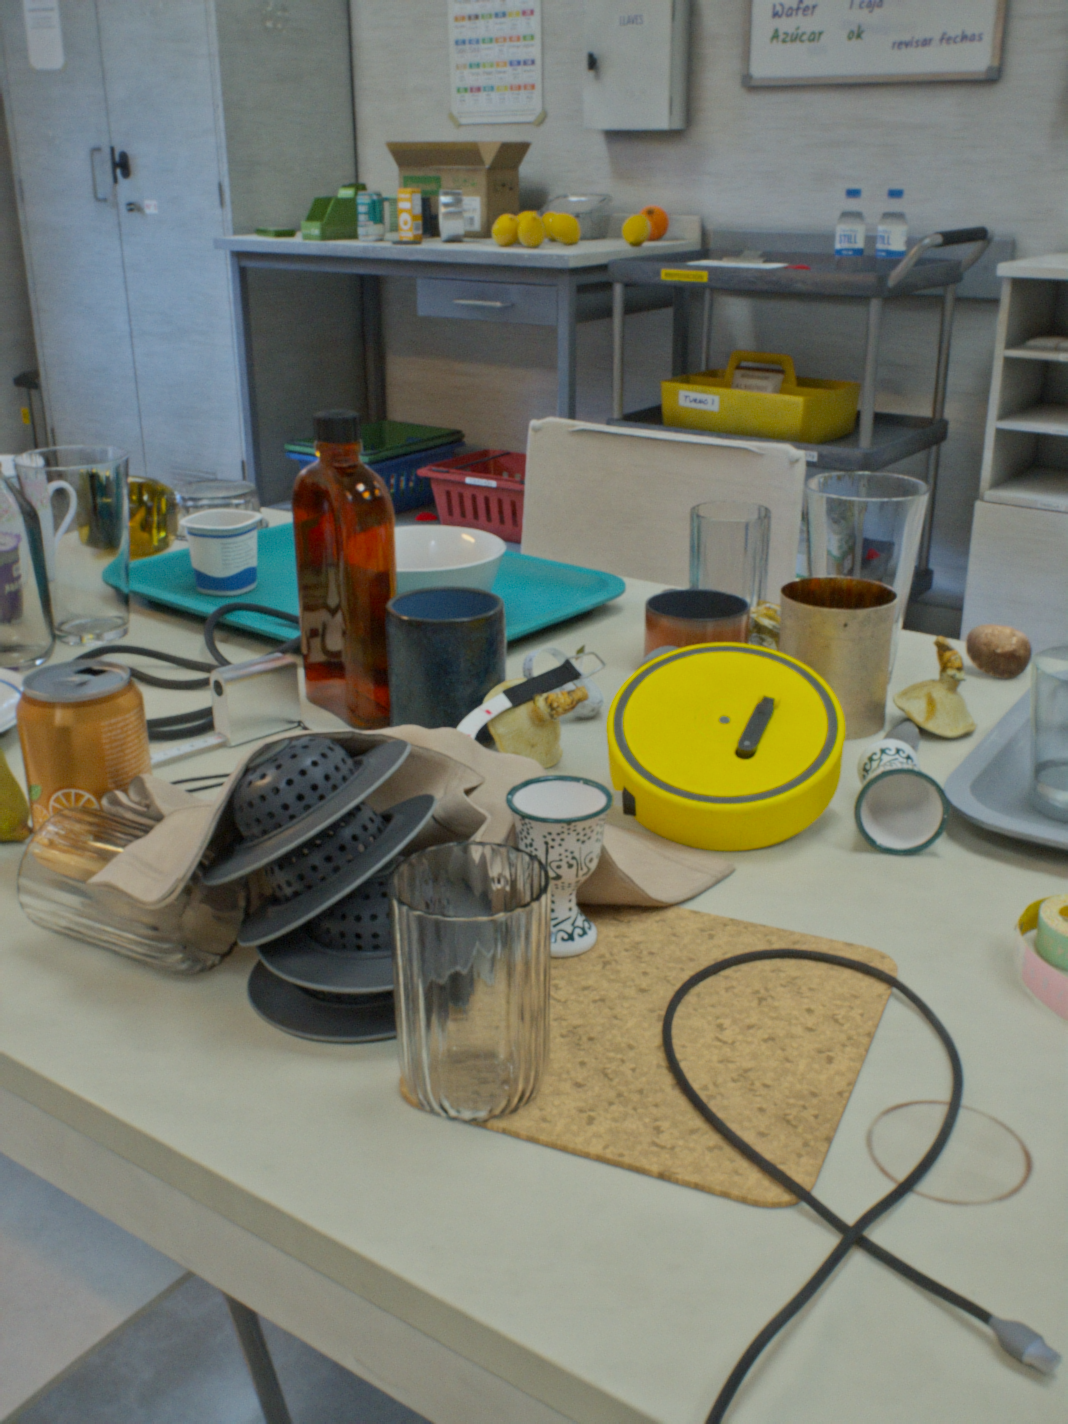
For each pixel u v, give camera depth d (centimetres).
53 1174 65.7
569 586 128.3
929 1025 65.9
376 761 66.7
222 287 378.9
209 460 402.5
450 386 407.3
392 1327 53.3
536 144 367.0
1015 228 304.8
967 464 326.5
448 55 374.3
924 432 305.4
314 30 378.7
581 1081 61.5
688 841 82.2
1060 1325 49.2
